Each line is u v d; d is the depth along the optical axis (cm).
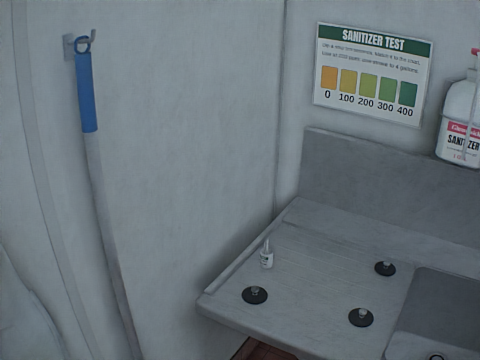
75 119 65.9
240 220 136.2
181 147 96.4
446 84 105.0
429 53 103.7
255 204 143.4
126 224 85.8
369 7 108.8
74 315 76.7
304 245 121.9
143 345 103.0
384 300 99.9
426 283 112.4
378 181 126.6
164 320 109.7
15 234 59.6
